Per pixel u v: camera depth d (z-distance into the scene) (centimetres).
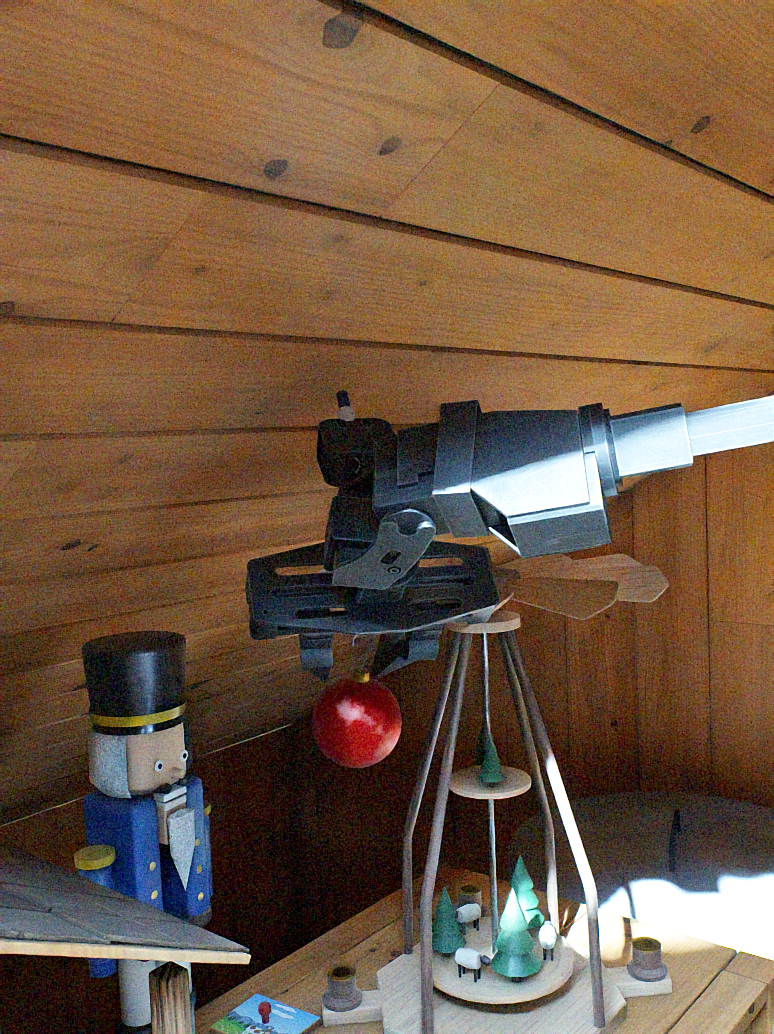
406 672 173.7
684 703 141.3
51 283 43.2
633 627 145.3
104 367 51.0
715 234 73.4
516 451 47.7
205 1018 81.8
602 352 84.9
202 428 62.4
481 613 60.9
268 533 86.3
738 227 74.3
